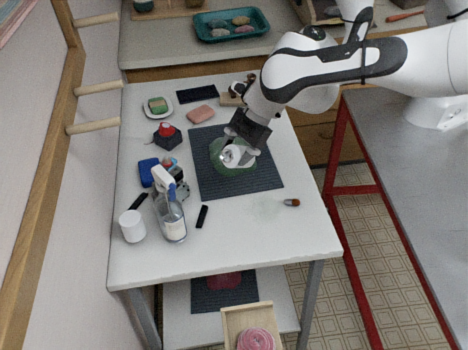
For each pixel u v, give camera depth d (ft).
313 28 3.974
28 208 2.011
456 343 2.975
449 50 1.988
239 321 3.371
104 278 3.283
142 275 3.318
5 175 1.878
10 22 1.466
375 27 5.552
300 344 4.935
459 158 4.191
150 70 5.546
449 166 4.118
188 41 5.527
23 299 1.745
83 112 3.291
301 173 4.058
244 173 4.053
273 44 5.380
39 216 1.991
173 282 5.082
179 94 5.084
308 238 3.507
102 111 3.970
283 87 2.381
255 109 2.866
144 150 4.393
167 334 4.640
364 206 6.997
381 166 4.151
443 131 4.481
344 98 5.039
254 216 3.695
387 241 6.491
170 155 4.321
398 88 2.178
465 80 1.998
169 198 3.109
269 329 3.318
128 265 3.389
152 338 4.249
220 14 5.870
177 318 4.761
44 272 2.164
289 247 3.449
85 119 3.319
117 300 3.627
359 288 5.212
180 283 5.068
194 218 3.705
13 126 2.025
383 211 6.910
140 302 3.711
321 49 2.281
